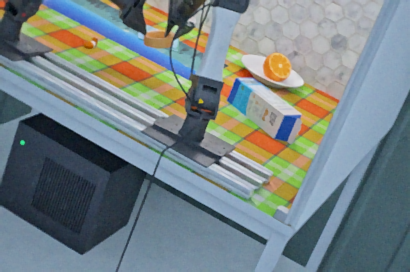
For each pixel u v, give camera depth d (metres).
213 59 2.288
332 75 3.204
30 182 2.918
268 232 2.227
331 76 3.207
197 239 3.274
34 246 2.855
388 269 3.458
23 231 2.908
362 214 3.452
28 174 2.914
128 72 2.713
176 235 3.245
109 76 2.630
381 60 2.102
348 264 3.525
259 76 3.022
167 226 3.279
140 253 3.050
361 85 2.036
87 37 2.856
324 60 3.203
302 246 3.581
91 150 2.877
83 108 2.356
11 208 2.975
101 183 2.809
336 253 3.523
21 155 2.907
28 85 2.394
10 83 2.428
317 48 3.202
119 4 2.613
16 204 2.963
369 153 3.169
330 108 3.095
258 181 2.284
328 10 3.153
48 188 2.894
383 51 2.061
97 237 2.960
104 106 2.352
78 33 2.859
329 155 2.106
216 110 2.314
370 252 3.477
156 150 2.301
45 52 2.527
